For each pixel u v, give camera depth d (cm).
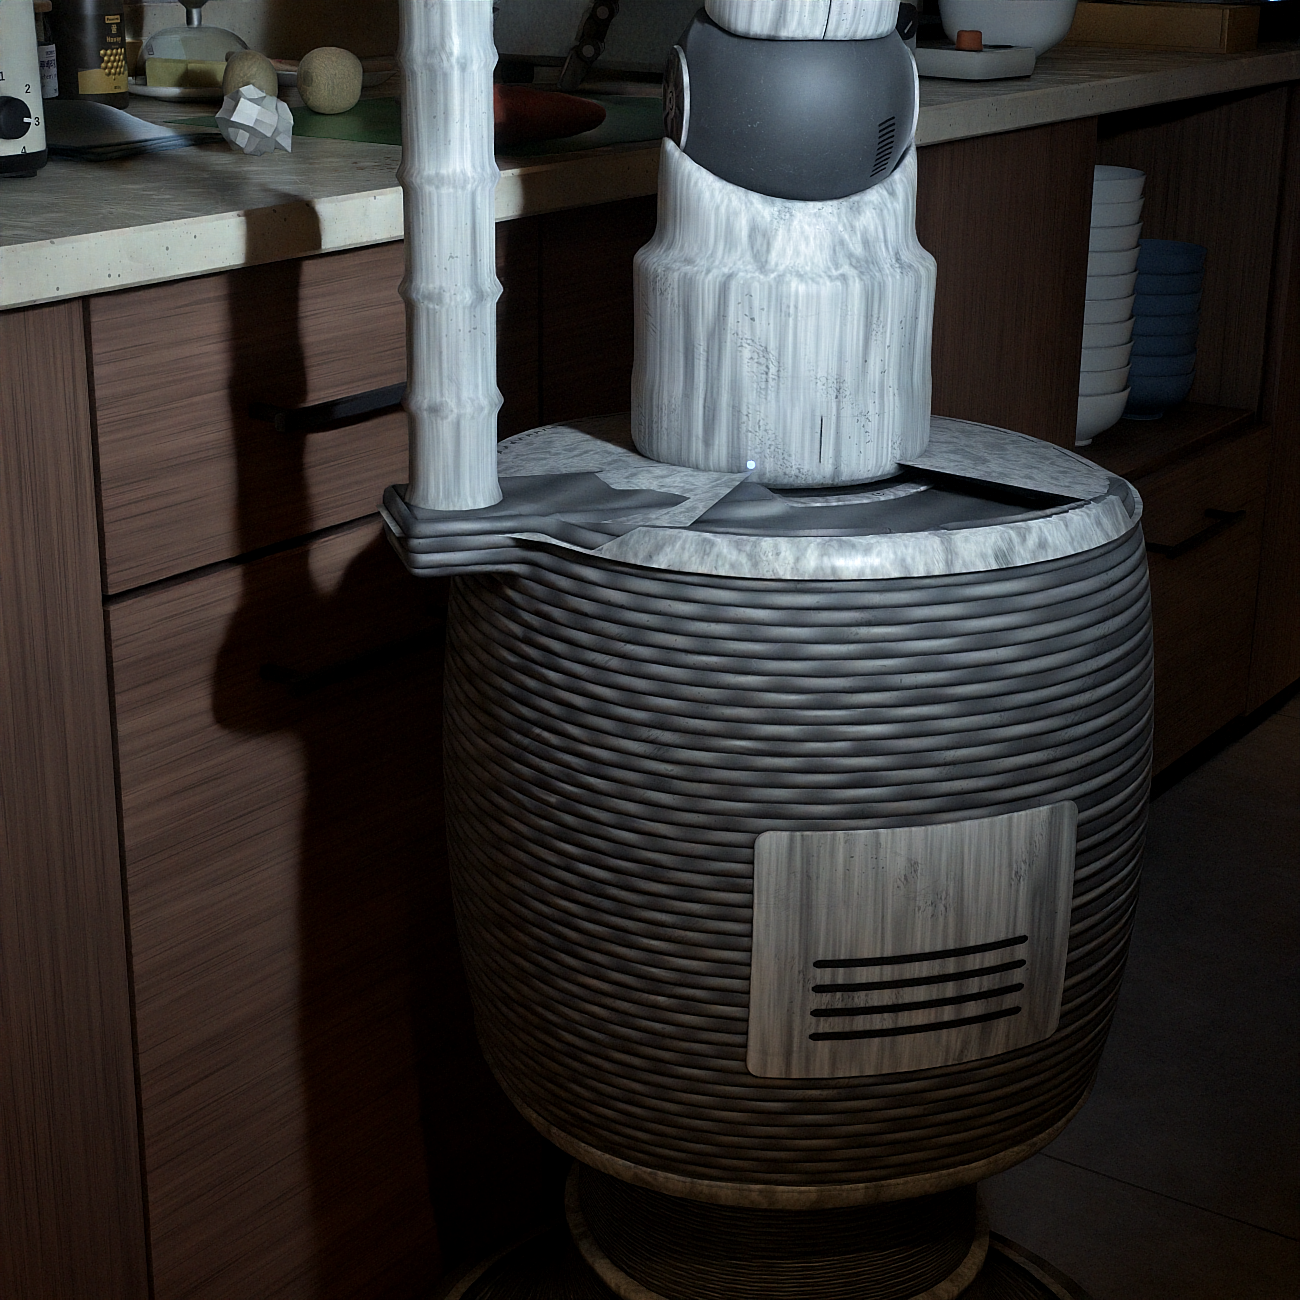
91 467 121.1
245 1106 141.1
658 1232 125.8
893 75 115.1
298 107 175.3
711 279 115.2
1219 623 265.9
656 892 109.7
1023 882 110.9
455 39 105.3
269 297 129.6
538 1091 120.0
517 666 112.8
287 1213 146.5
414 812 149.3
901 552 105.8
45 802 122.9
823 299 114.5
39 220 119.2
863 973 109.6
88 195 128.4
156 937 131.9
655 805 108.5
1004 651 107.7
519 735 113.2
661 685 107.1
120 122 153.4
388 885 148.5
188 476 127.1
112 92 170.8
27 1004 124.7
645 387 120.4
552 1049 117.2
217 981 136.9
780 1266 123.7
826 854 107.5
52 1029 126.5
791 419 116.2
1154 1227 191.0
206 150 149.1
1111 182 237.9
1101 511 111.9
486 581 115.6
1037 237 207.8
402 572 143.7
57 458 119.1
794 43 112.8
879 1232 124.4
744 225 115.1
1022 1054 115.3
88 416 120.3
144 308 122.1
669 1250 125.6
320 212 128.0
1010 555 107.4
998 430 132.9
